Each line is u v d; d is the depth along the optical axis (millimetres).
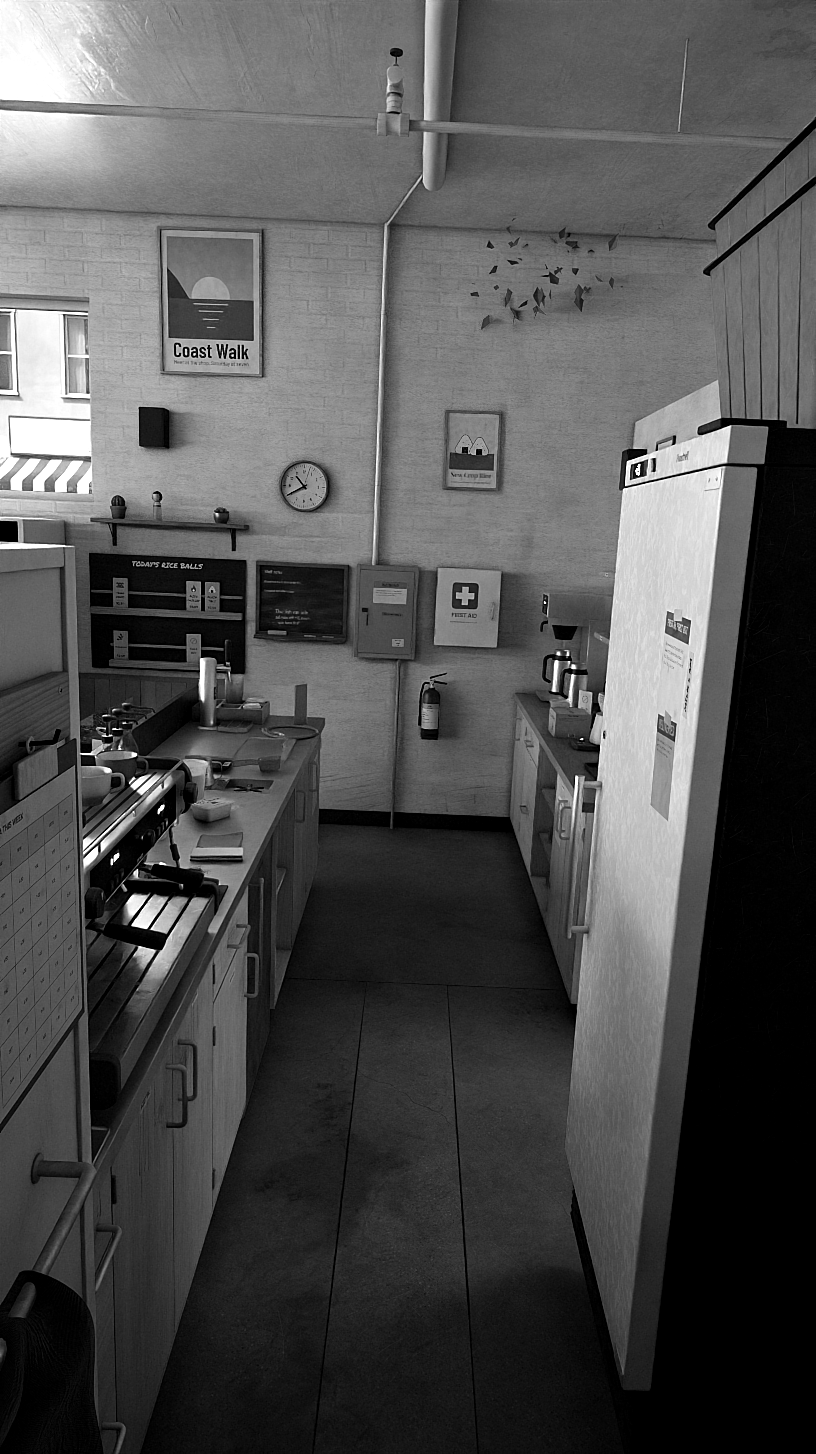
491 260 5254
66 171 4641
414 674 5731
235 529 5554
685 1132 1603
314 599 5633
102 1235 1460
